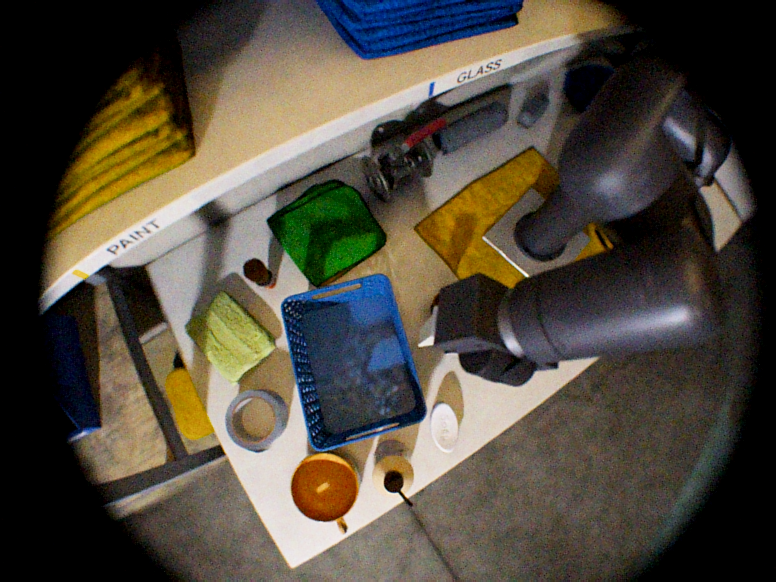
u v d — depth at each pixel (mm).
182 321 651
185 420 846
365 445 615
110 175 213
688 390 1568
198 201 248
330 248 662
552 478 1431
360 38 256
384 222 731
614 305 185
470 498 1393
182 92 242
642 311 173
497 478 1420
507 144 806
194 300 663
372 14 238
